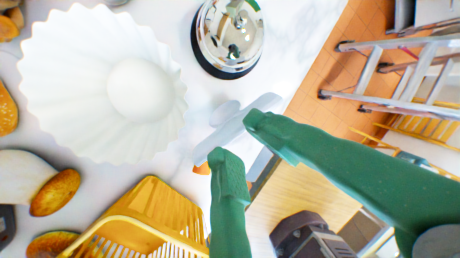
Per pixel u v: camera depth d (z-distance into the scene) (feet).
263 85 0.556
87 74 0.379
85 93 0.386
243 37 0.344
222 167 0.300
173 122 0.445
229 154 0.327
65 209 0.569
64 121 0.337
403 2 3.161
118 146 0.396
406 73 3.225
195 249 0.432
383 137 4.867
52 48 0.279
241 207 0.260
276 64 0.537
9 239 0.512
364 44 2.957
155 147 0.404
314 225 1.369
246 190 0.284
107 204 0.601
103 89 0.440
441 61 2.550
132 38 0.333
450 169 3.230
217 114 0.502
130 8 0.395
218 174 0.294
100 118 0.418
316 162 0.167
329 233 1.365
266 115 0.282
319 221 1.385
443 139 3.371
